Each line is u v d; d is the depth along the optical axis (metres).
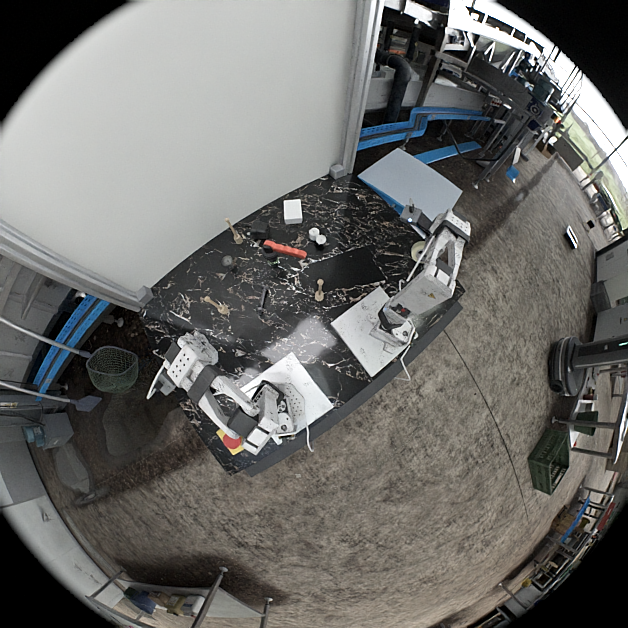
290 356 0.486
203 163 0.342
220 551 0.863
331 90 0.317
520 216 1.527
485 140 1.913
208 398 0.238
